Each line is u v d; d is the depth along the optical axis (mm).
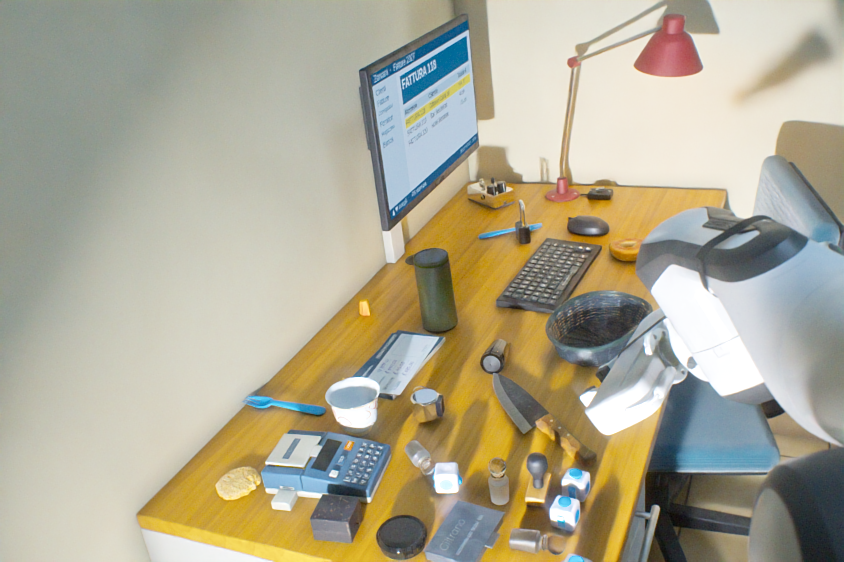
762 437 1688
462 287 1834
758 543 387
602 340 1563
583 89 2200
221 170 1403
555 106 2251
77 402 1162
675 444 1701
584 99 2211
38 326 1092
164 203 1285
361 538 1179
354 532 1180
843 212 2081
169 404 1334
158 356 1302
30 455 1099
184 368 1360
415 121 1731
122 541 1266
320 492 1256
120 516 1257
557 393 1436
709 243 626
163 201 1283
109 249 1191
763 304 550
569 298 1733
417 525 1161
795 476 378
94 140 1151
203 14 1332
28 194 1061
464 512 1177
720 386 751
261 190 1511
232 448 1404
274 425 1450
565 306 1594
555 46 2179
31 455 1100
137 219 1236
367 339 1679
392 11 1918
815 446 2353
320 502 1197
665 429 1745
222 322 1440
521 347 1583
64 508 1158
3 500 1067
